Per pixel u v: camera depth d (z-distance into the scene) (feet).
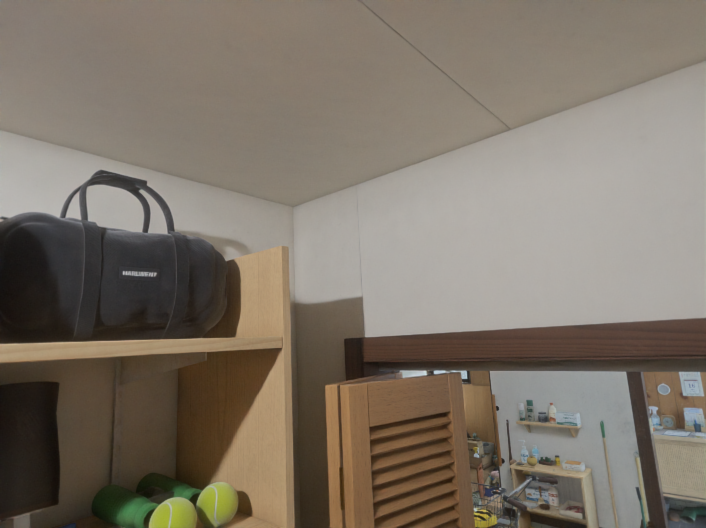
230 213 3.751
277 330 2.517
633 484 12.558
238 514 2.523
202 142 2.884
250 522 2.399
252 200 3.950
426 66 2.200
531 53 2.142
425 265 3.255
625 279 2.412
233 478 2.645
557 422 13.662
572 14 1.897
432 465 2.979
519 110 2.677
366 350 3.475
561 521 13.640
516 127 2.893
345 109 2.564
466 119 2.753
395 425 2.889
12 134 2.662
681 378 16.974
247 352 2.680
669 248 2.298
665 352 2.225
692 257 2.232
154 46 1.964
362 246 3.676
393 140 2.989
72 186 2.863
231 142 2.903
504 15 1.880
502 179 2.930
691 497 15.286
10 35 1.863
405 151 3.171
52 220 2.027
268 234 4.030
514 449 14.783
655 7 1.884
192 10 1.768
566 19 1.925
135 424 2.934
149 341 1.920
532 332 2.657
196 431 2.958
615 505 12.788
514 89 2.446
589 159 2.592
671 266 2.285
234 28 1.877
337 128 2.784
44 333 1.965
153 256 2.266
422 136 2.951
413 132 2.888
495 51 2.113
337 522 2.624
